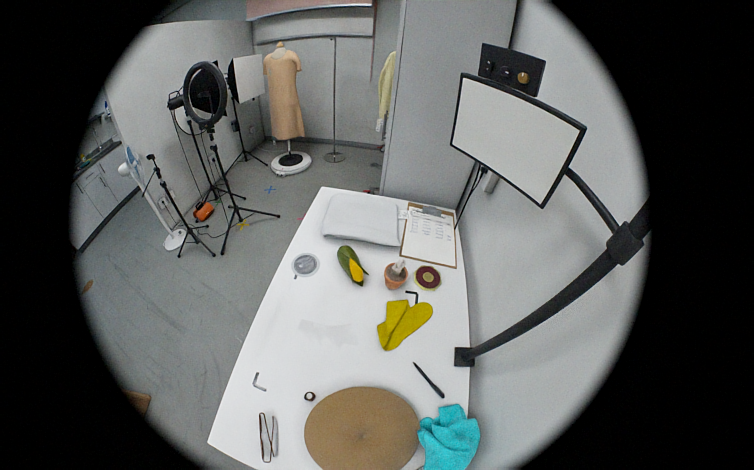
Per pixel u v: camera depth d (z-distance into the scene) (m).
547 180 0.273
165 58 0.990
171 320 1.050
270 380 0.427
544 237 0.358
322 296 0.626
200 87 1.141
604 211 0.160
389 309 0.600
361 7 1.526
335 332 0.547
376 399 0.380
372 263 0.725
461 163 0.830
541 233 0.371
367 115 2.612
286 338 0.520
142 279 1.212
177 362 0.858
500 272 0.525
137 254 1.377
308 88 2.454
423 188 0.964
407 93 0.683
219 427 0.299
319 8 1.568
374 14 1.650
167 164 1.459
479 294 0.623
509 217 0.527
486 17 0.404
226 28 1.469
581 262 0.236
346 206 0.884
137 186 2.086
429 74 0.613
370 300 0.626
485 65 0.268
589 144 0.224
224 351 1.001
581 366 0.164
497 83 0.273
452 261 0.738
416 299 0.632
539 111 0.230
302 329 0.545
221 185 2.213
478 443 0.269
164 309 1.091
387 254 0.756
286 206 1.987
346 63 2.150
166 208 1.549
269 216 1.878
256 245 1.630
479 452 0.273
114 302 0.975
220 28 1.393
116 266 1.221
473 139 0.383
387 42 1.880
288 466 0.264
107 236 1.452
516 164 0.320
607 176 0.187
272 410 0.368
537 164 0.279
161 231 1.627
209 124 1.054
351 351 0.510
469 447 0.250
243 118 2.448
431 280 0.675
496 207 0.618
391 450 0.285
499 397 0.328
